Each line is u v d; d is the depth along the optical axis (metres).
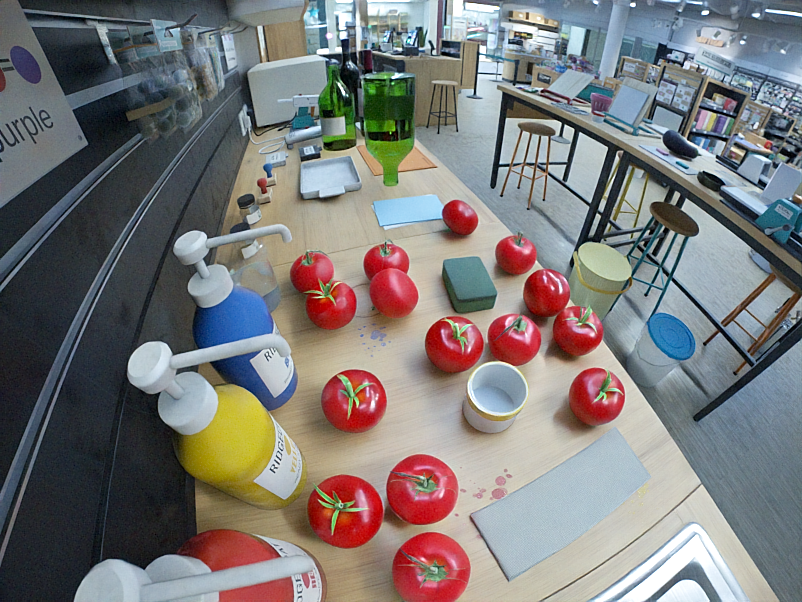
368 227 0.657
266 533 0.274
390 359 0.441
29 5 0.127
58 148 0.170
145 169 0.329
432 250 0.606
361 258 0.587
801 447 1.036
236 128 0.911
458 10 6.918
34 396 0.131
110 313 0.234
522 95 1.880
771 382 1.331
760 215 0.798
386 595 0.241
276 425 0.265
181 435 0.188
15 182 0.130
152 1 0.316
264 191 0.730
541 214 2.448
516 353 0.398
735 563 0.223
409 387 0.412
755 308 1.781
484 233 0.650
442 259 0.589
